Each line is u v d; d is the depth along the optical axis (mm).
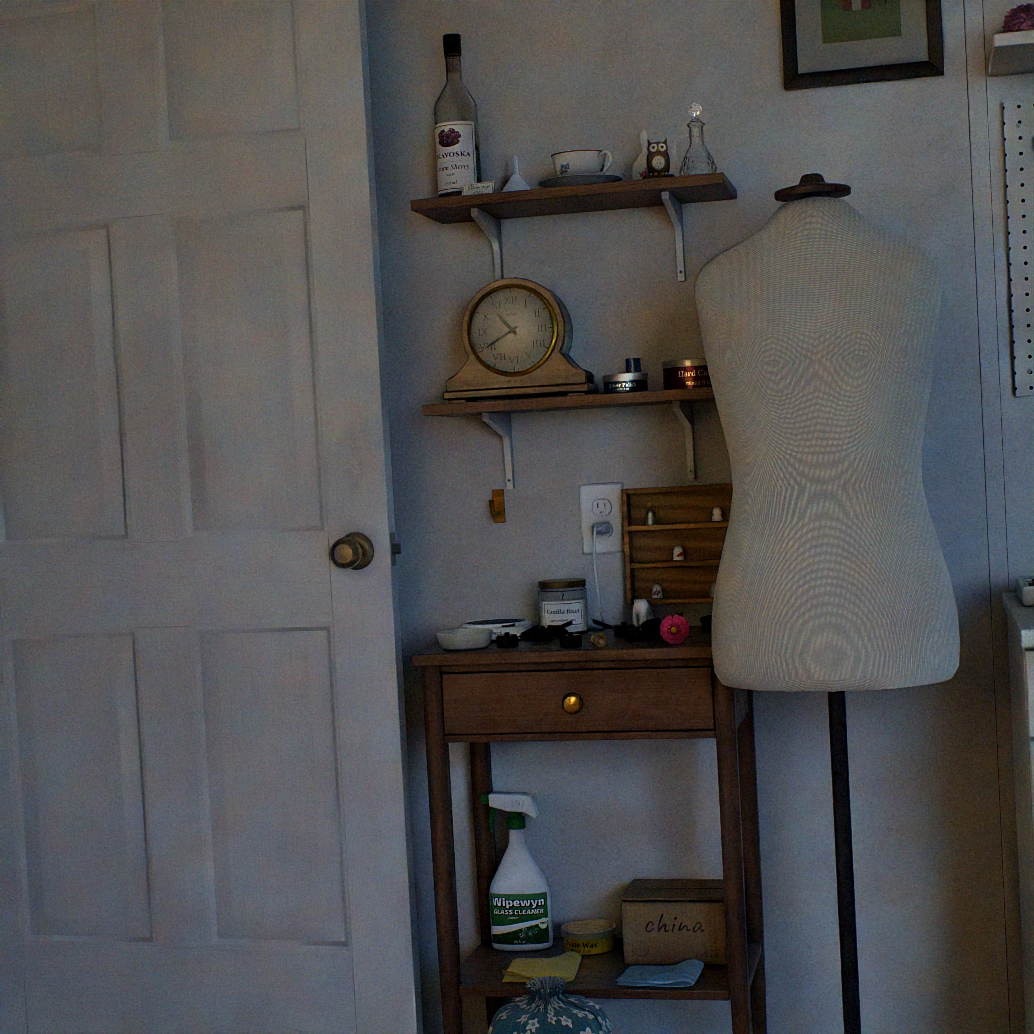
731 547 2566
